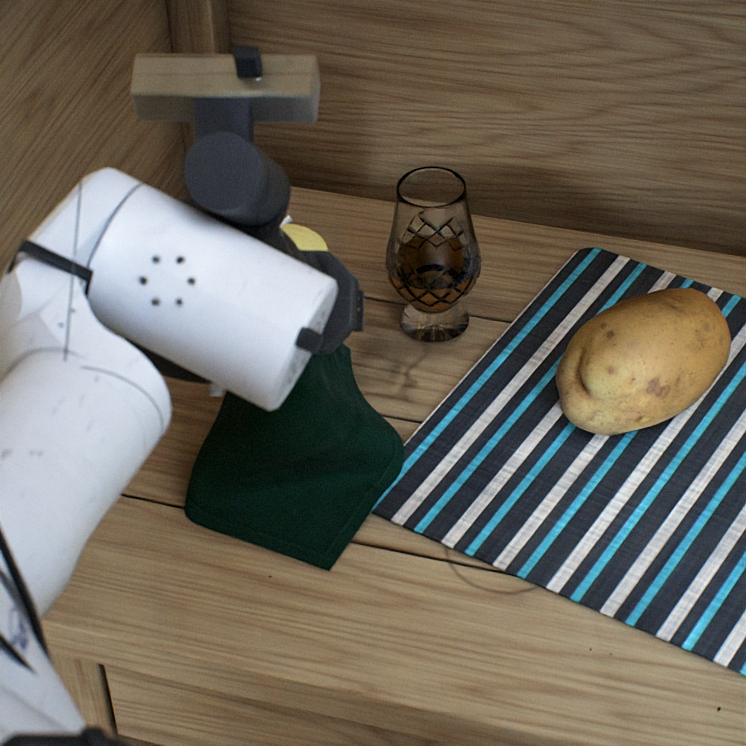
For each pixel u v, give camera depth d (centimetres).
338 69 141.2
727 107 133.2
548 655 109.9
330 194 143.7
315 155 147.0
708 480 119.4
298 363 85.9
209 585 114.9
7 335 79.1
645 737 105.3
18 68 117.5
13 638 64.4
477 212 145.8
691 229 140.8
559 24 133.0
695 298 121.0
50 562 71.4
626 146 137.9
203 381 91.6
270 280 83.2
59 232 81.4
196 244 83.5
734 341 129.1
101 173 84.9
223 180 82.8
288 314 82.6
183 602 114.0
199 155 82.9
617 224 142.6
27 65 118.6
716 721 105.9
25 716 57.1
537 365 128.1
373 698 108.3
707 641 109.8
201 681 112.2
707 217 139.7
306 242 115.6
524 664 109.5
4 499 70.6
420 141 143.1
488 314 132.6
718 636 110.1
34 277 79.2
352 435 117.4
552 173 141.4
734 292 133.4
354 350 130.4
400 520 117.9
